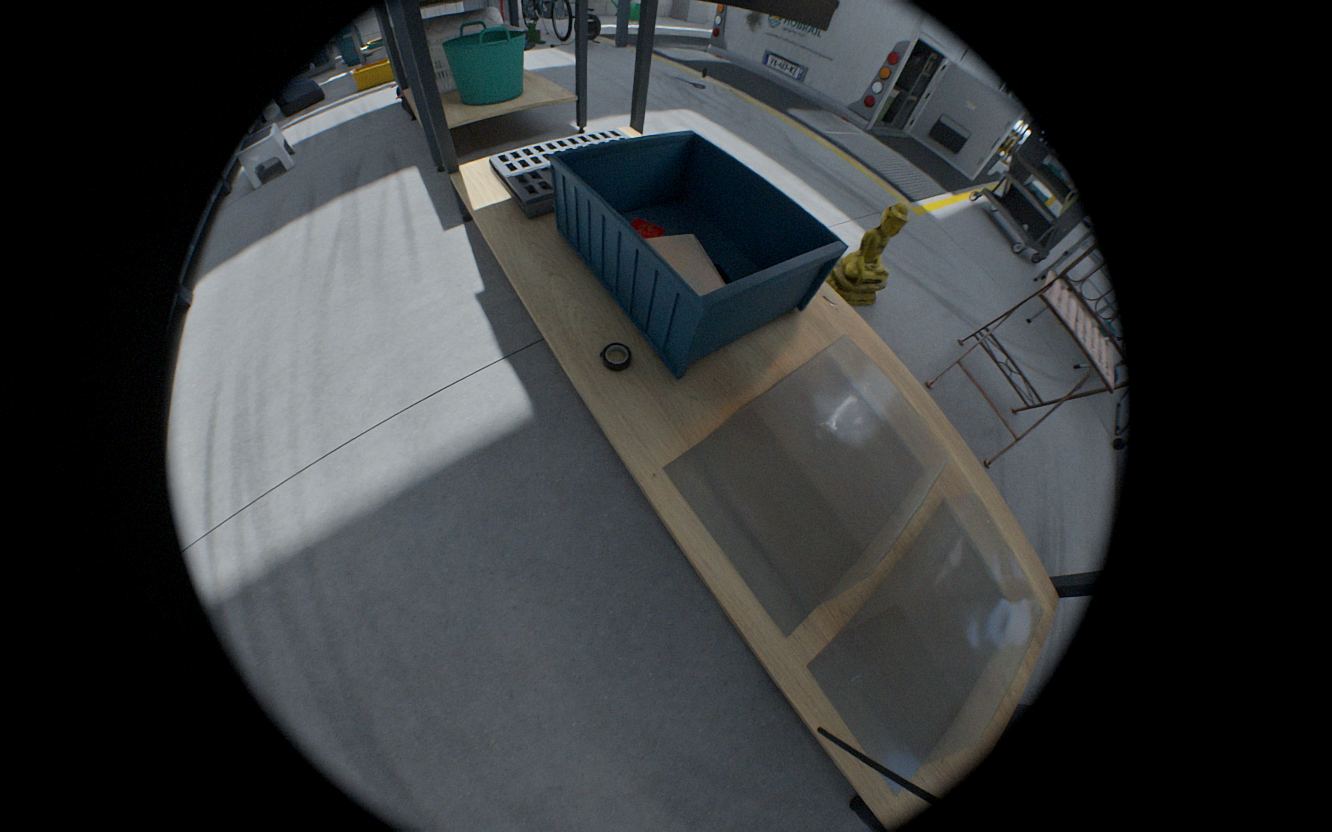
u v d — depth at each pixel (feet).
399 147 4.399
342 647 1.662
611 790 1.533
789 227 2.173
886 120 8.594
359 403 2.444
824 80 7.629
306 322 2.723
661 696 1.846
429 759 1.456
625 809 1.478
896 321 3.631
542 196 2.567
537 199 2.564
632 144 2.193
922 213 5.357
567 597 2.065
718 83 7.292
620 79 6.561
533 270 2.386
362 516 2.078
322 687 1.503
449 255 3.267
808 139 6.044
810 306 2.556
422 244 3.318
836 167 5.525
